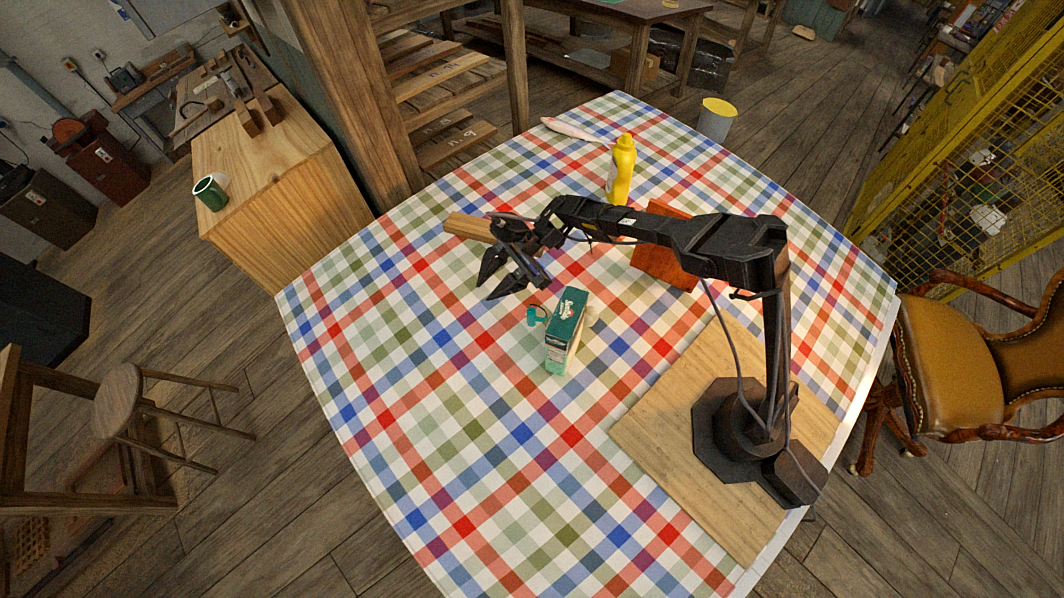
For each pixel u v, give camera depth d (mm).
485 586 481
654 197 868
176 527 1113
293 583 1050
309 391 1468
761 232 325
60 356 1531
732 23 3759
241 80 1486
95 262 2063
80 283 1948
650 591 465
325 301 755
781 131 2356
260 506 1199
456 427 616
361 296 757
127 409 797
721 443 538
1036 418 1125
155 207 2341
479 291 750
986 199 1007
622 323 703
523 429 612
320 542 1144
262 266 1011
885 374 1370
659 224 437
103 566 971
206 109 1279
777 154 2195
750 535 483
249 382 1489
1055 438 502
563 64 2456
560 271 767
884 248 1441
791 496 477
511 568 496
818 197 1980
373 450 595
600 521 530
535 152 966
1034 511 910
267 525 1161
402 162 1094
